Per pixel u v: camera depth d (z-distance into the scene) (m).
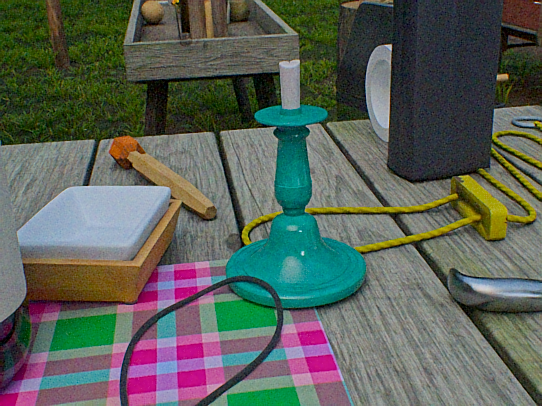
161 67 1.900
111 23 7.113
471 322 0.480
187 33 2.417
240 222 0.687
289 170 0.500
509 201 0.666
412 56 0.674
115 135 3.563
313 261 0.514
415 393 0.413
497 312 0.490
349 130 0.895
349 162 0.793
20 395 0.424
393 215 0.663
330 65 4.879
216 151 0.839
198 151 0.842
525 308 0.482
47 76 4.812
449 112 0.698
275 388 0.418
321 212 0.652
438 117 0.697
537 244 0.582
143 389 0.423
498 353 0.462
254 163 0.794
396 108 0.713
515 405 0.401
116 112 3.969
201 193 0.666
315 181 0.735
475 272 0.542
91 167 0.830
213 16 1.995
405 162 0.716
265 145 0.853
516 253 0.569
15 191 0.738
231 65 1.923
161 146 0.865
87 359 0.454
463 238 0.597
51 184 0.753
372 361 0.442
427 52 0.672
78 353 0.460
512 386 0.417
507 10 3.674
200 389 0.420
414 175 0.710
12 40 6.297
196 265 0.566
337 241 0.567
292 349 0.454
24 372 0.444
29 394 0.424
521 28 3.571
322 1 7.947
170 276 0.550
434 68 0.679
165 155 0.832
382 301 0.508
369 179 0.739
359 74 2.241
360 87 2.228
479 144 0.722
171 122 3.749
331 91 4.094
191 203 0.660
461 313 0.490
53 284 0.507
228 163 0.804
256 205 0.681
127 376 0.435
